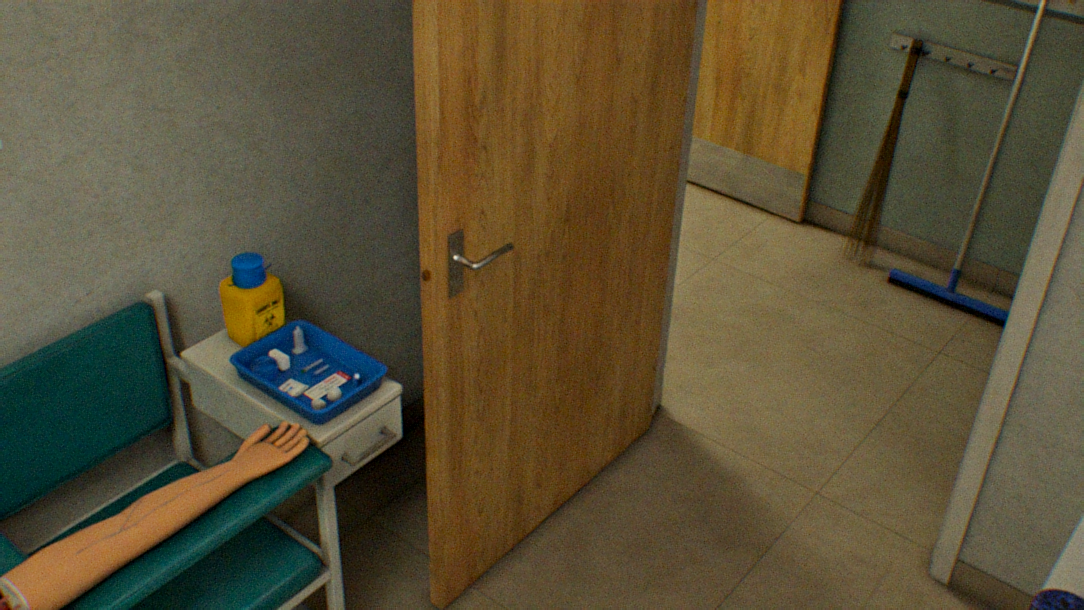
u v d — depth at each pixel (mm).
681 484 3254
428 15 1982
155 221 2373
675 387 3630
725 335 3882
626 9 2477
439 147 2141
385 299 3088
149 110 2259
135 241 2351
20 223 2125
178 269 2471
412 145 2939
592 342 2937
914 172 4198
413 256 3116
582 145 2541
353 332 3032
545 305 2675
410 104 2873
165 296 2470
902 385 3683
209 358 2361
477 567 2894
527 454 2882
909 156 4183
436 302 2320
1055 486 2658
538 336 2703
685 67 2785
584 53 2411
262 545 2324
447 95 2103
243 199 2545
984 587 2903
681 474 3289
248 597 2214
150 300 2371
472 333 2470
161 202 2367
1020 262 4083
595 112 2533
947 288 4067
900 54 4041
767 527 3122
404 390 3320
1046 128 3824
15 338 2209
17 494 2221
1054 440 2610
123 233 2320
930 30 3935
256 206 2584
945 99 4005
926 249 4291
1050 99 3776
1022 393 2611
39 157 2106
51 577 1750
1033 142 3872
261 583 2243
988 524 2823
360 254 2935
